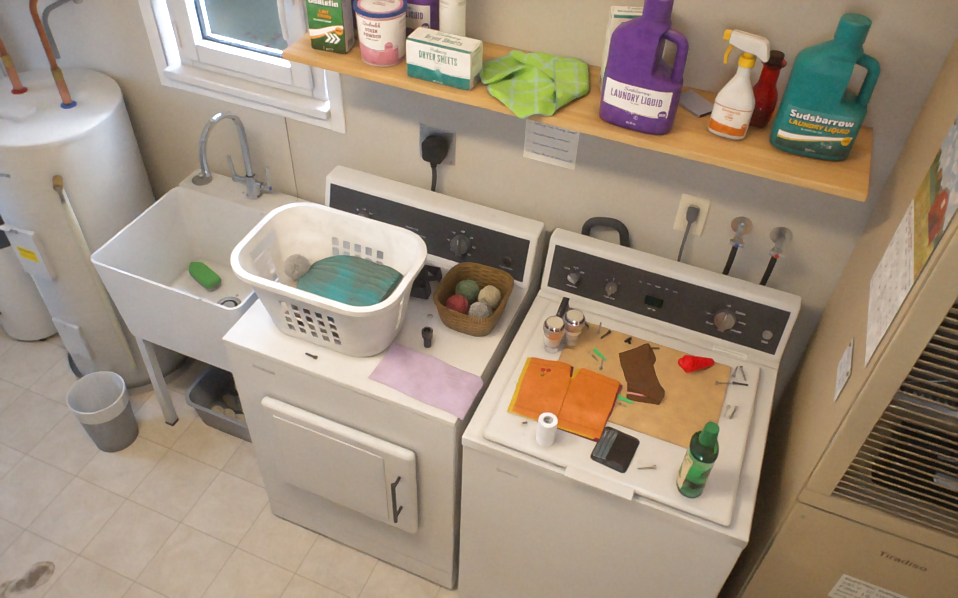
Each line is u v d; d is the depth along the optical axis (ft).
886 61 5.349
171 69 8.048
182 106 8.418
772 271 6.810
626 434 6.021
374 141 7.659
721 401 6.284
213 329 7.613
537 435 5.895
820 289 6.734
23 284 9.876
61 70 8.448
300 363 6.554
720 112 5.386
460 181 7.554
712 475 5.786
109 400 9.435
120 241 8.010
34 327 10.344
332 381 6.470
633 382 6.379
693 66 5.907
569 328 6.475
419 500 7.205
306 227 6.961
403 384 6.414
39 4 8.272
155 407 9.852
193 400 9.507
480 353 6.705
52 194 7.843
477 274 7.155
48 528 8.606
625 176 6.777
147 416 9.747
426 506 7.227
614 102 5.441
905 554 5.431
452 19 5.971
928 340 4.247
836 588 5.980
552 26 6.149
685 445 5.958
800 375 6.941
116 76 8.524
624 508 5.859
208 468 9.230
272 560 8.421
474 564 7.426
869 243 5.737
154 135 8.913
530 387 6.309
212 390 9.839
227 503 8.902
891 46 5.275
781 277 6.813
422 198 7.395
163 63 8.083
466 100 5.809
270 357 6.612
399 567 8.411
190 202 8.691
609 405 6.185
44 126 7.615
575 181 7.020
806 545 5.794
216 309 7.317
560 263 7.110
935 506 5.049
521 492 6.281
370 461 6.842
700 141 5.451
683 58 5.147
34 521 8.661
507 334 7.031
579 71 5.982
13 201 7.902
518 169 7.185
